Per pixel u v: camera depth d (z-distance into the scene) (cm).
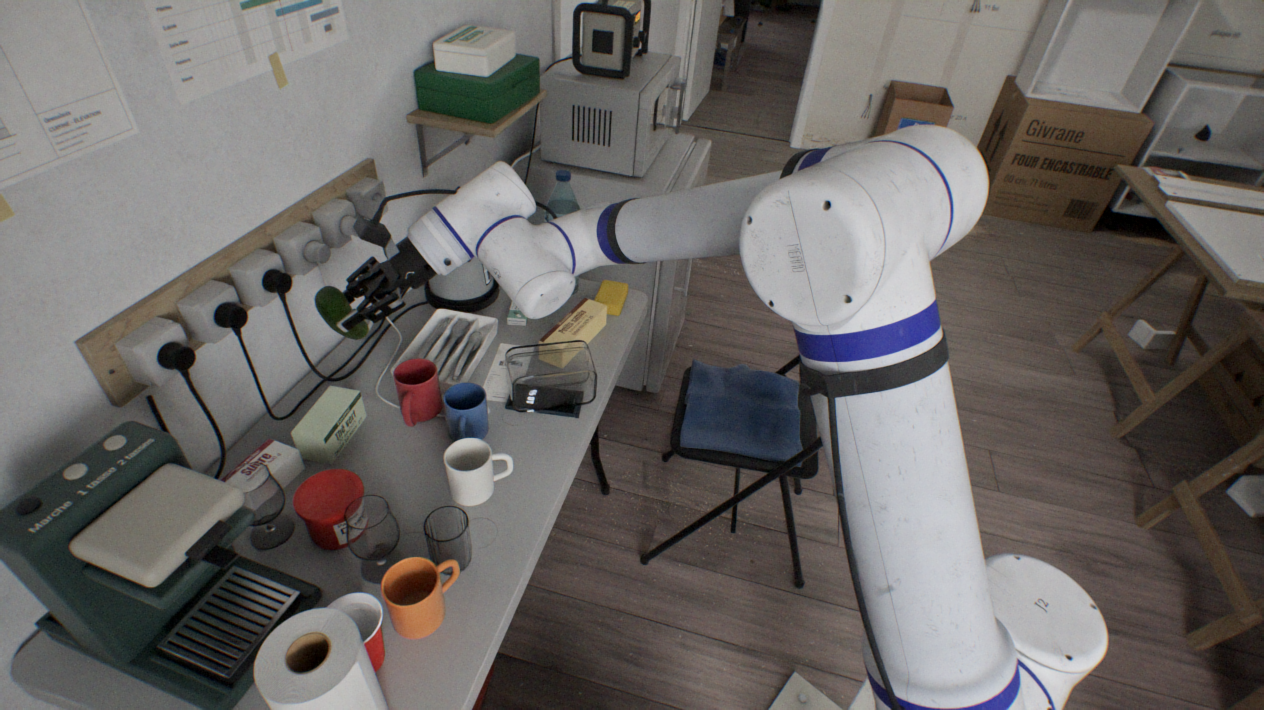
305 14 114.4
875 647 64.7
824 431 63.4
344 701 68.9
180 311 100.4
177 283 99.3
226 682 83.6
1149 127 345.8
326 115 125.5
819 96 437.0
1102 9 359.2
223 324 102.6
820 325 56.4
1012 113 375.5
